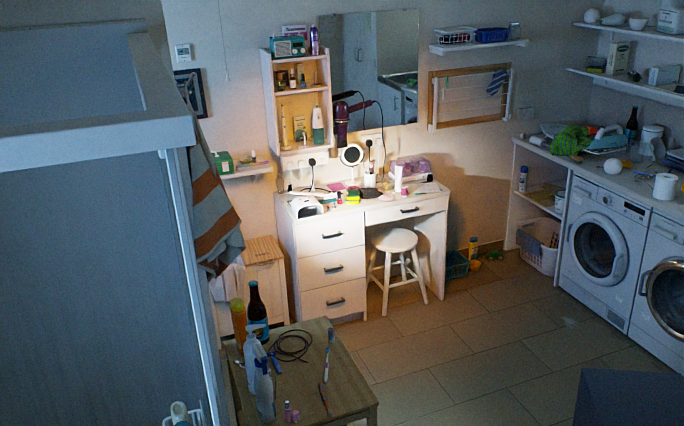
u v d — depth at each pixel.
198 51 3.027
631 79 3.541
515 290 3.876
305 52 3.159
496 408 2.907
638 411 1.913
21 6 1.460
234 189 3.392
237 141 3.289
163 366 1.998
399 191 3.425
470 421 2.833
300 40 3.020
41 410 1.889
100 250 1.762
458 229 4.144
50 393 1.879
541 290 3.868
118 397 1.978
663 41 3.505
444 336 3.447
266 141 3.354
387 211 3.335
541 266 4.143
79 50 1.538
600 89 4.030
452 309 3.697
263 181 3.441
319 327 2.240
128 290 1.845
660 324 3.068
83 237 1.728
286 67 3.225
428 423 2.828
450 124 3.768
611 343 3.345
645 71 3.666
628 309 3.330
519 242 4.130
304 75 3.118
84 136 0.744
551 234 4.287
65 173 1.641
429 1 3.404
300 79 3.210
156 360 1.979
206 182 1.808
